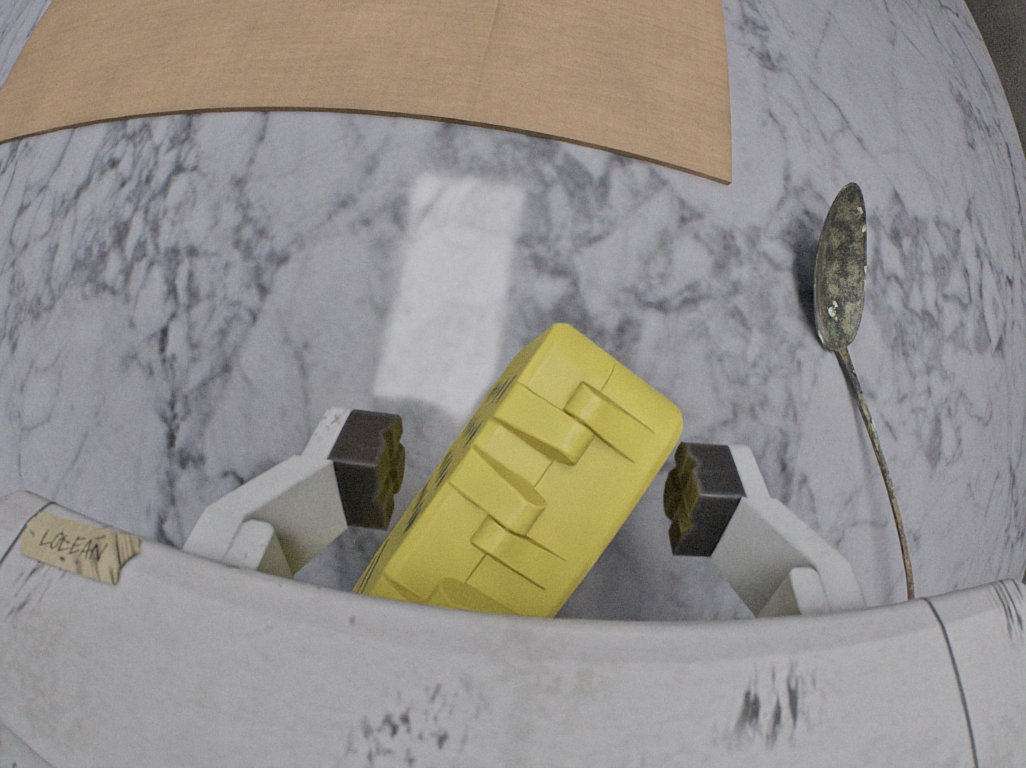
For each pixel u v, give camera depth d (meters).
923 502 0.192
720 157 0.178
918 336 0.193
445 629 0.052
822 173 0.188
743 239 0.182
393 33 0.165
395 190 0.168
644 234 0.177
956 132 0.205
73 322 0.152
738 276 0.181
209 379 0.160
